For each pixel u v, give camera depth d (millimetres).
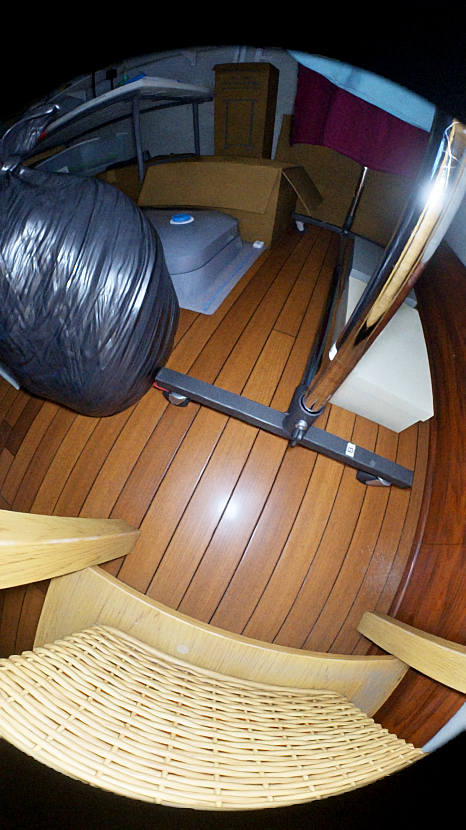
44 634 160
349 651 264
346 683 148
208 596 316
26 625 248
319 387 212
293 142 297
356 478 378
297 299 554
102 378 269
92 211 147
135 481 381
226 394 341
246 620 301
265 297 551
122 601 195
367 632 251
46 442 400
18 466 378
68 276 171
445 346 425
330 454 328
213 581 326
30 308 169
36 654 74
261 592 320
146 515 362
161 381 350
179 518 362
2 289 134
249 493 380
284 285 575
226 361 472
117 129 457
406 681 130
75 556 173
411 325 401
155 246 213
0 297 140
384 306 110
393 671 144
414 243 67
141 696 88
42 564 126
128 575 322
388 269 90
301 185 450
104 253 178
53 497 362
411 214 56
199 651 177
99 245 171
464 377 337
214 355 476
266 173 383
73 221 140
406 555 331
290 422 298
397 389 334
